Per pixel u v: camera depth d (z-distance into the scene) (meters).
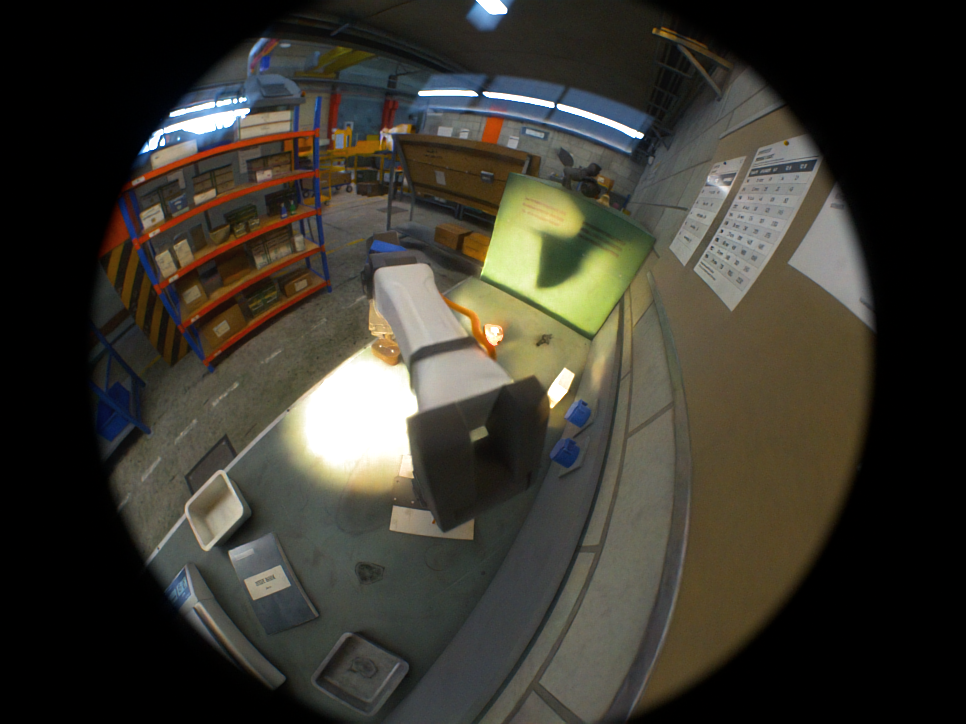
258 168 0.933
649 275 0.602
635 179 2.921
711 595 0.055
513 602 0.249
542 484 0.554
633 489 0.250
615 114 1.915
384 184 4.986
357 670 0.154
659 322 0.447
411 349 0.168
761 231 0.142
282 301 1.730
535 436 0.154
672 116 1.161
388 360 0.684
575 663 0.093
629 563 0.162
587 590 0.179
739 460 0.108
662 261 0.536
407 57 1.300
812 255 0.064
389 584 0.324
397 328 0.206
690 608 0.061
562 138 3.080
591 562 0.216
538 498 0.512
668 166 0.907
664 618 0.069
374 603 0.284
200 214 1.306
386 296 0.216
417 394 0.173
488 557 0.412
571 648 0.114
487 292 1.098
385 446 0.537
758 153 0.124
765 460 0.082
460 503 0.139
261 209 2.129
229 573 0.186
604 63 0.864
